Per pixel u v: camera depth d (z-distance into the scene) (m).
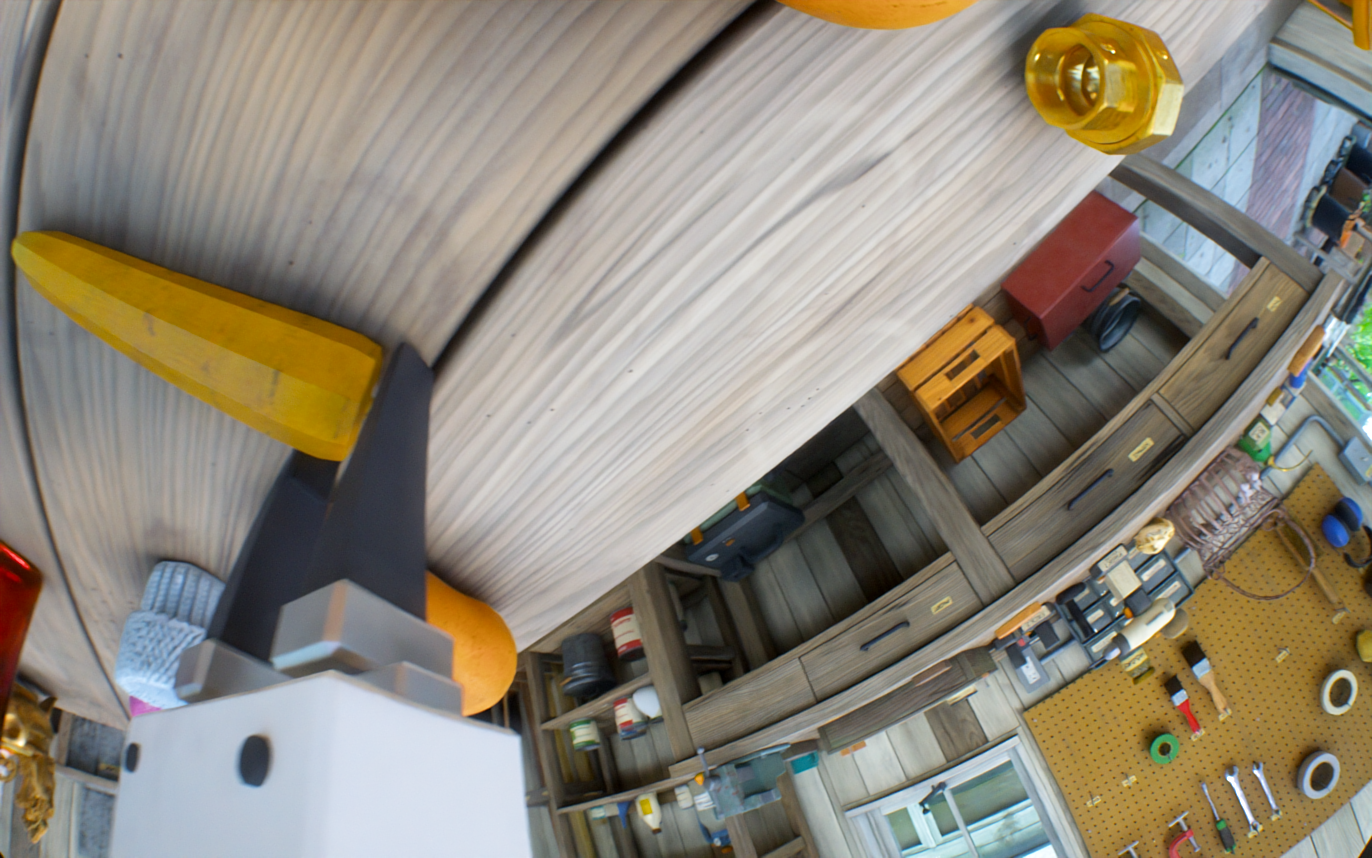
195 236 0.080
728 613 1.849
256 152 0.076
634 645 1.809
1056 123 0.101
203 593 0.149
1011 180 0.138
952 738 1.146
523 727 2.417
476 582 0.216
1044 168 0.137
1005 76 0.109
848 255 0.145
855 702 0.853
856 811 1.200
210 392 0.083
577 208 0.113
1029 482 1.297
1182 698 0.720
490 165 0.099
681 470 0.198
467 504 0.176
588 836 1.775
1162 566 0.891
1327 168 1.520
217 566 0.158
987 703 1.127
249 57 0.061
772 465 0.214
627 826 1.685
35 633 0.142
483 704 0.188
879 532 1.593
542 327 0.134
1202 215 0.655
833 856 1.182
